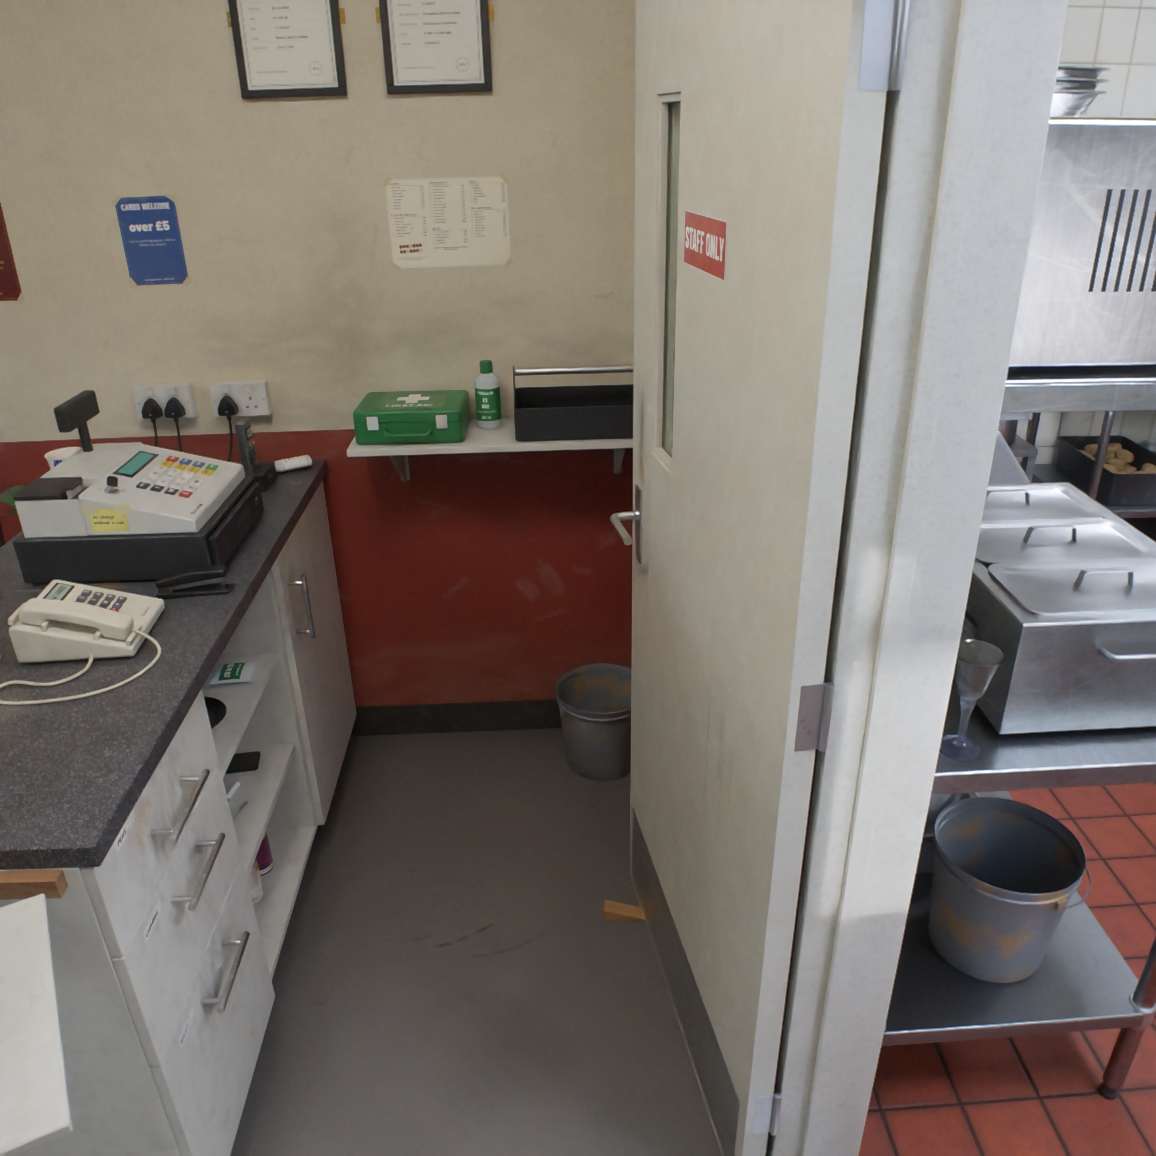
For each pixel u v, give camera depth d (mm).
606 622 2848
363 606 2786
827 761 1233
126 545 1854
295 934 2250
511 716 2981
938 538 1098
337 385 2494
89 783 1309
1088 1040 1942
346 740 2751
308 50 2136
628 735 2705
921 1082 1869
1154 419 4388
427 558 2728
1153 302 1118
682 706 1713
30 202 2257
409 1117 1823
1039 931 1696
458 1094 1867
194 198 2274
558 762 2848
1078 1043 1936
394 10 2109
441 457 2596
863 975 1416
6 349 2408
